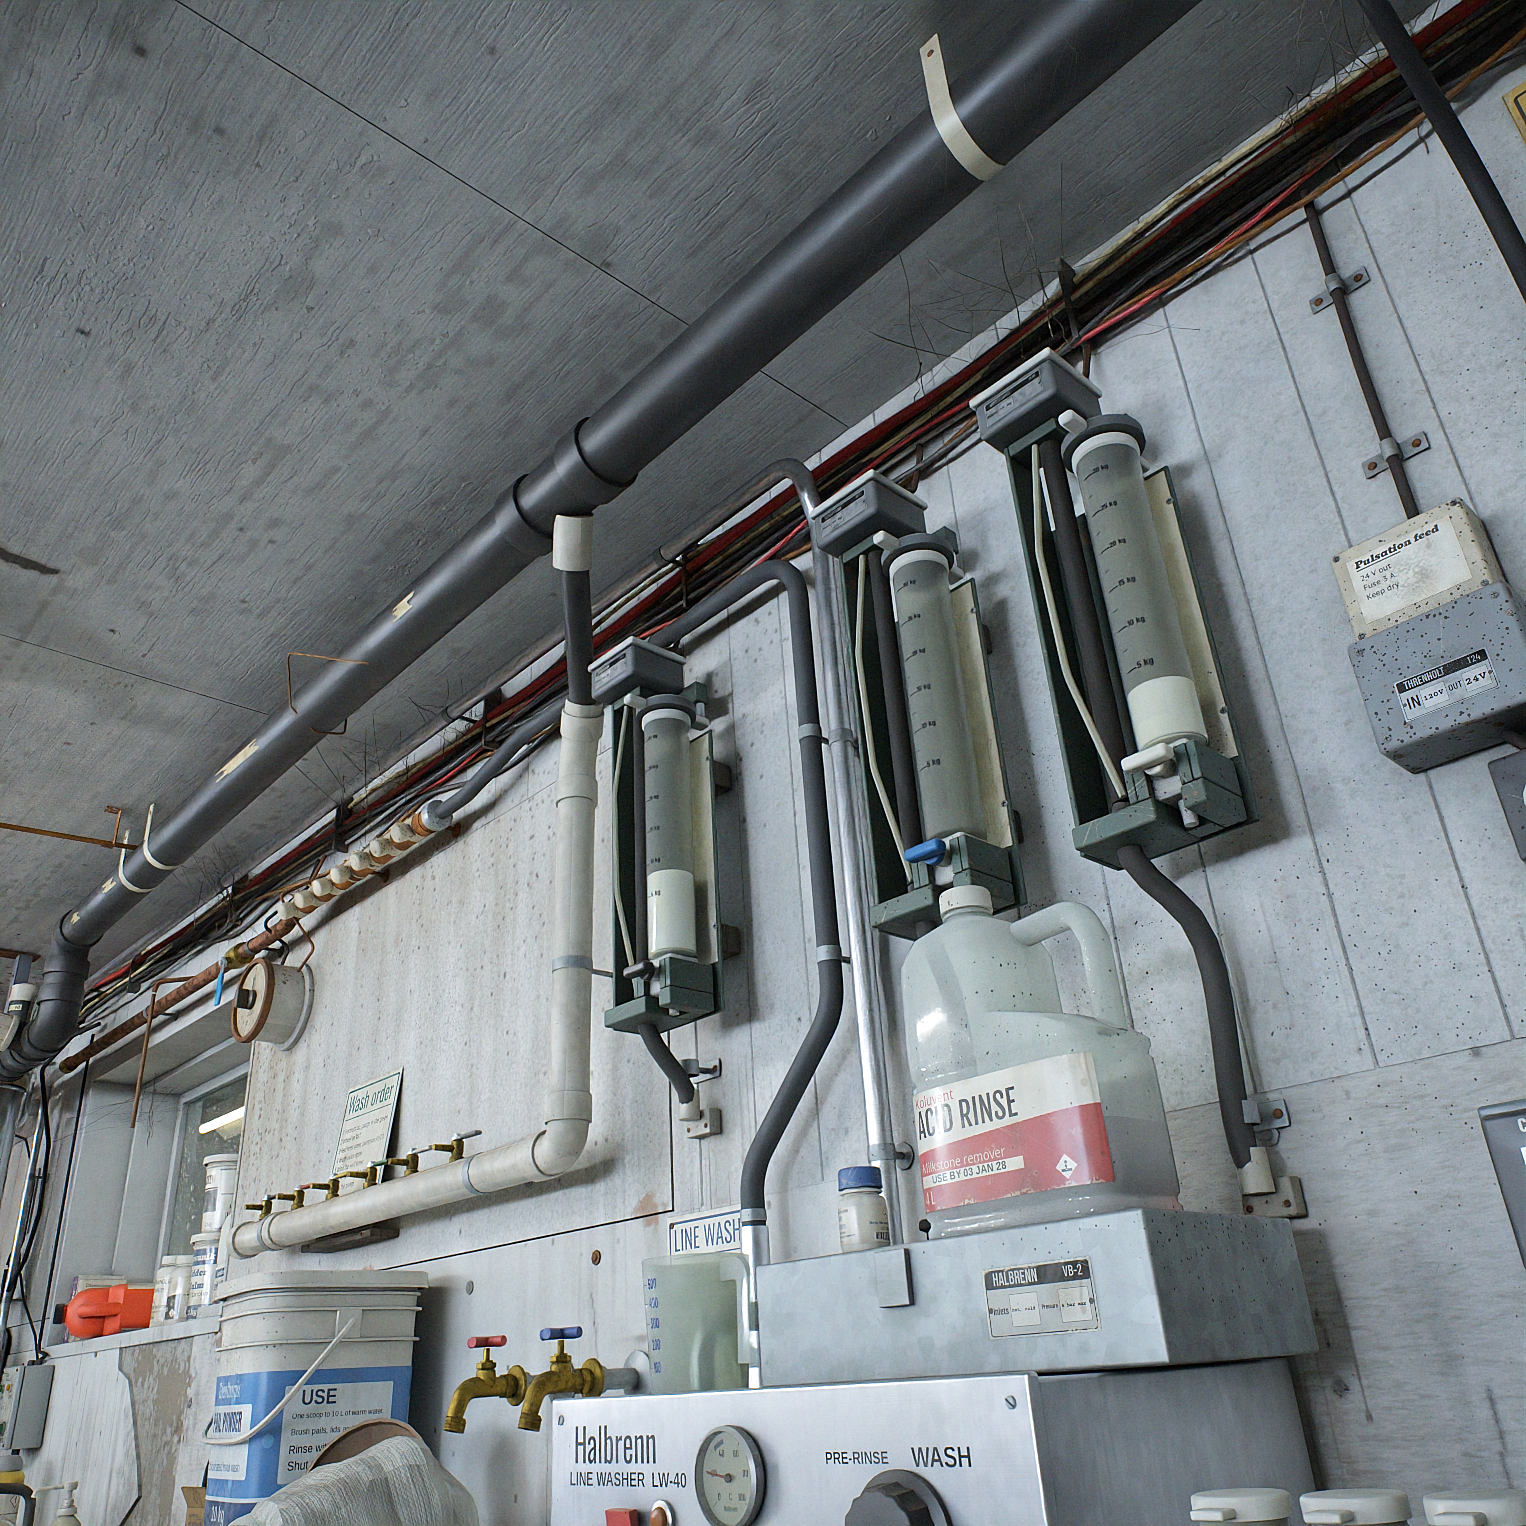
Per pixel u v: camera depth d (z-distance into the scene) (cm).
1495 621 93.2
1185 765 101.1
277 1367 164.2
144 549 183.2
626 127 126.5
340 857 256.6
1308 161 121.4
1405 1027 96.3
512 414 162.7
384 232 136.3
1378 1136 95.7
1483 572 96.4
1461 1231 89.8
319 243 137.0
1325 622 110.4
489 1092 190.5
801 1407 84.3
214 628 202.7
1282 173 123.4
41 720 225.8
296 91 121.0
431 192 132.1
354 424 162.5
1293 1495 87.7
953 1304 88.2
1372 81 119.0
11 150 124.6
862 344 155.2
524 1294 170.3
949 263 144.6
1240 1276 85.0
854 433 168.1
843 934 144.0
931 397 154.8
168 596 194.0
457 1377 176.6
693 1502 89.2
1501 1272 87.3
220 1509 162.2
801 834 154.0
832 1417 82.2
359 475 171.5
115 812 260.5
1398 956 98.1
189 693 220.7
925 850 115.9
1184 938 112.3
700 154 129.8
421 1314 187.9
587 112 124.8
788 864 154.3
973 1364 85.7
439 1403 178.1
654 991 146.4
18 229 132.9
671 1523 89.7
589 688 175.6
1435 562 99.3
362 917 240.9
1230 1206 102.7
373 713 230.7
